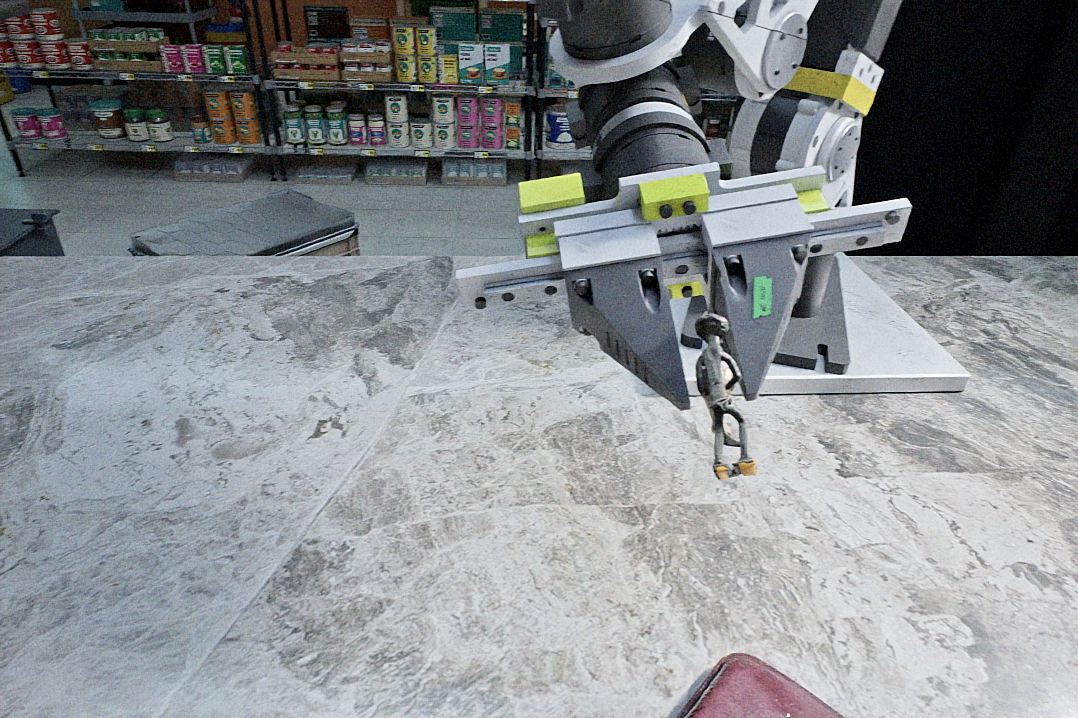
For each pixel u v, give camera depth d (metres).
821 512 0.428
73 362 0.541
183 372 0.534
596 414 0.505
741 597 0.373
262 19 4.762
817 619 0.362
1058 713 0.323
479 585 0.374
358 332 0.591
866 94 0.505
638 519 0.418
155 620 0.350
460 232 2.919
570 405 0.513
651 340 0.283
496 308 0.634
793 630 0.356
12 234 1.940
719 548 0.401
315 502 0.422
